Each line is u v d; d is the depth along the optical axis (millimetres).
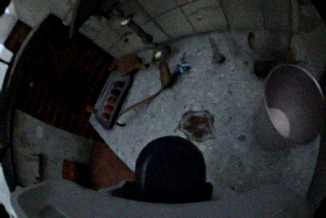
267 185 51
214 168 213
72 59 660
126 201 59
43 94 532
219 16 284
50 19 377
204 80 315
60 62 591
